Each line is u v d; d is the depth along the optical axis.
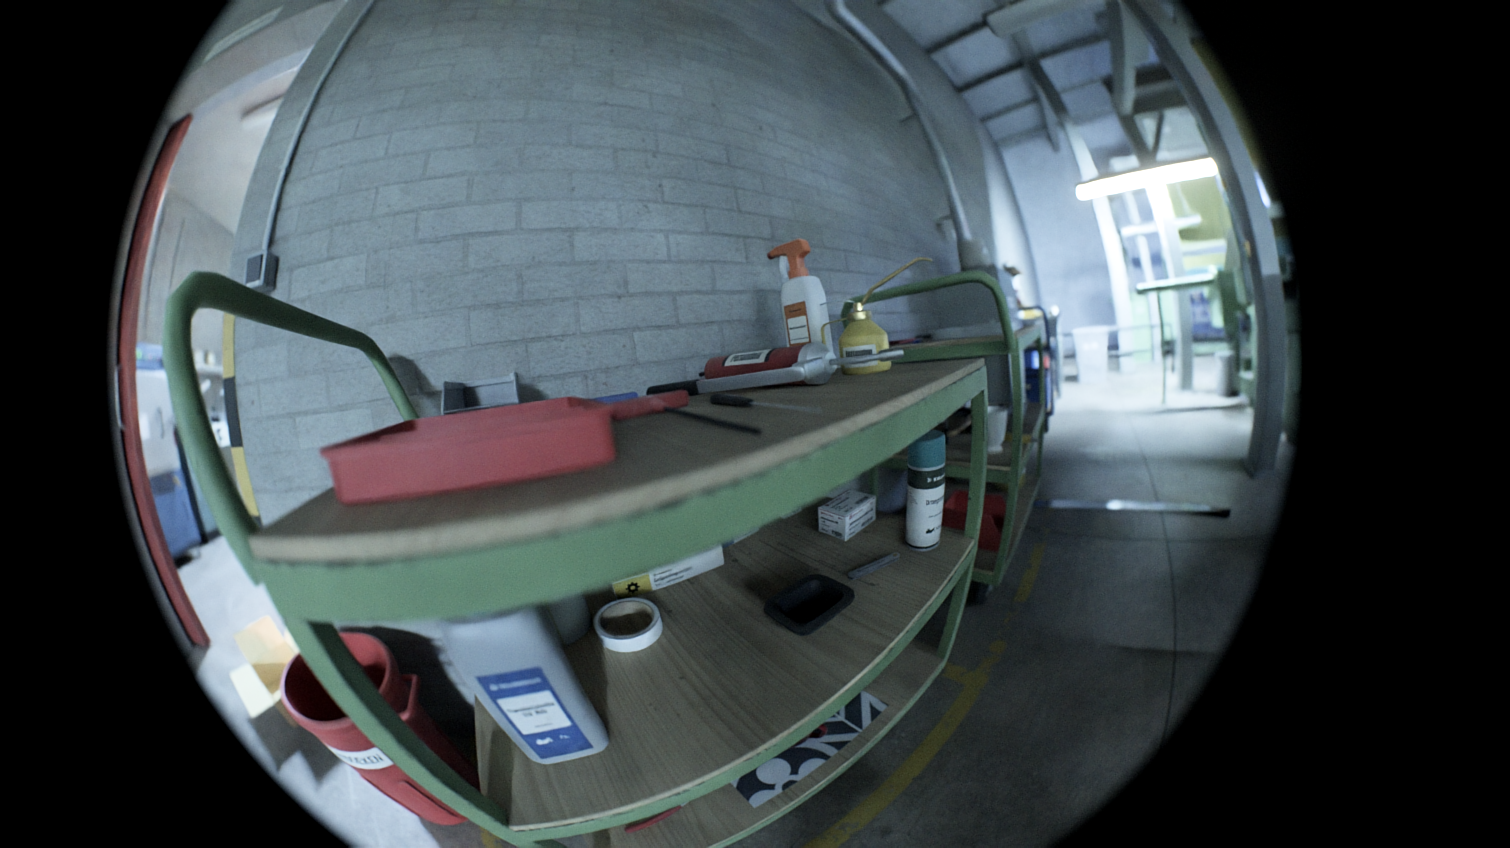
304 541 0.065
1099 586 0.409
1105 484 0.827
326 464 0.361
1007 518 0.595
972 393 0.376
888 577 0.407
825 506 0.599
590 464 0.191
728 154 0.864
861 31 1.084
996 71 2.910
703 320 0.791
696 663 0.314
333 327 0.258
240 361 0.236
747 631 0.364
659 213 0.750
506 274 0.581
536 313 0.609
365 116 0.377
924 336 1.145
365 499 0.119
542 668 0.170
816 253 1.007
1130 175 1.031
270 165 0.233
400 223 0.463
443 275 0.516
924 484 0.443
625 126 0.714
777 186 0.948
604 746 0.179
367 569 0.081
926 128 1.414
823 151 1.095
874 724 0.329
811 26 1.259
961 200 1.394
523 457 0.172
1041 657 0.353
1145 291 1.138
